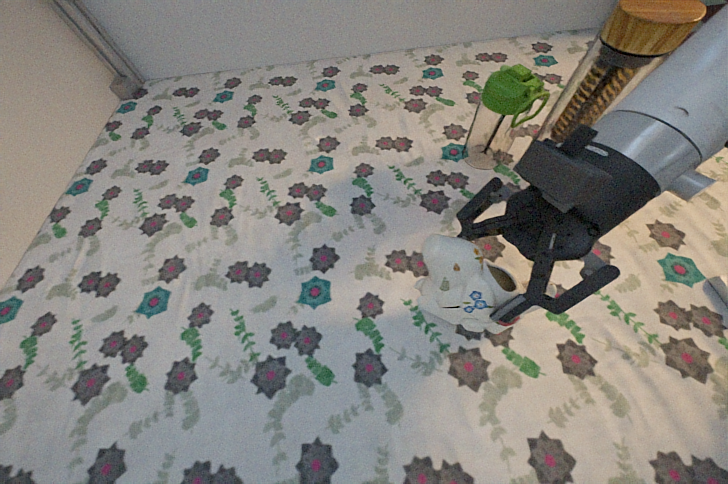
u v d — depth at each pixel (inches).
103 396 13.45
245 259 16.44
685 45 7.45
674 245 14.42
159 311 15.34
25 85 18.90
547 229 9.06
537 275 9.18
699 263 13.85
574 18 24.00
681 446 10.60
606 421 11.18
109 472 11.92
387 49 25.73
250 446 11.90
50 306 16.13
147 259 17.10
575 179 6.11
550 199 8.54
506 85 13.58
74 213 19.58
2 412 13.53
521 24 24.27
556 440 11.04
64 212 19.72
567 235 8.93
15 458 12.52
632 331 12.66
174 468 11.77
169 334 14.65
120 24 23.18
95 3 21.85
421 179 18.13
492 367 12.49
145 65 26.23
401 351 13.17
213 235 17.51
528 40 24.65
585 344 12.59
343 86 23.91
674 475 10.23
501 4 22.89
